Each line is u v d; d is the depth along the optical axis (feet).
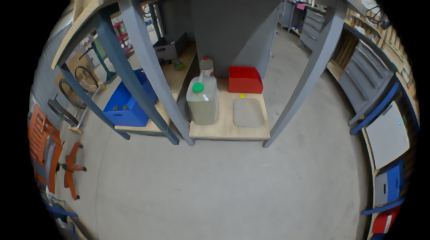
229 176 2.337
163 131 2.102
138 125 2.052
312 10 3.226
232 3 1.419
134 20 0.516
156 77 1.059
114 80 4.432
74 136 2.725
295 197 2.014
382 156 1.144
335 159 2.337
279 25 8.923
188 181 2.280
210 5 1.460
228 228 1.786
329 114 3.106
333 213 1.601
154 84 1.138
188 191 2.173
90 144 2.597
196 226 1.798
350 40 2.724
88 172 2.074
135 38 0.659
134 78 1.123
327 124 2.910
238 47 2.248
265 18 1.613
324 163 2.327
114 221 1.527
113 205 1.766
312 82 1.006
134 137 2.783
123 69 0.909
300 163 2.395
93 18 0.284
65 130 2.898
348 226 1.188
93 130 2.900
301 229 1.596
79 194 1.542
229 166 2.444
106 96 3.823
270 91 3.538
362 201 1.429
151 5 2.302
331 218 1.543
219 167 2.436
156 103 2.419
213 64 2.655
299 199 1.978
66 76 0.615
